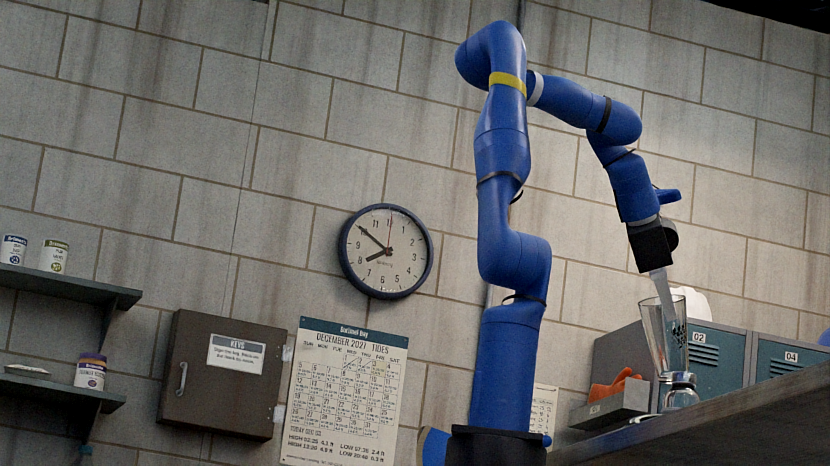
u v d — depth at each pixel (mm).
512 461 3051
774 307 6483
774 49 6711
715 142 6552
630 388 5752
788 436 2715
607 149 3657
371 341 5994
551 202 6304
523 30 6412
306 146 6074
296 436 5850
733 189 6534
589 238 6319
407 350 6026
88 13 5942
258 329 5799
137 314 5781
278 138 6050
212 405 5702
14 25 5858
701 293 6406
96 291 5586
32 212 5748
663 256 3638
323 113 6117
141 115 5923
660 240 3631
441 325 6085
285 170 6034
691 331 5849
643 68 6527
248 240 5944
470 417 3116
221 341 5754
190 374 5702
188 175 5929
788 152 6636
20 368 5436
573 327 6230
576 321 6238
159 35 6000
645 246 3635
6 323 5650
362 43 6215
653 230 3626
